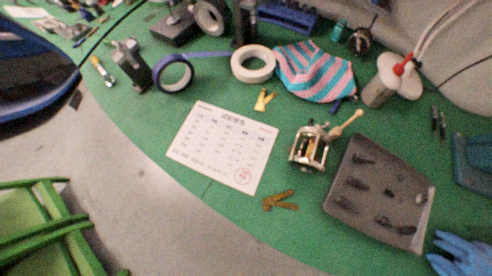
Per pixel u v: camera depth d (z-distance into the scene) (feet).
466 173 0.874
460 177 0.863
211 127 1.130
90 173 3.471
